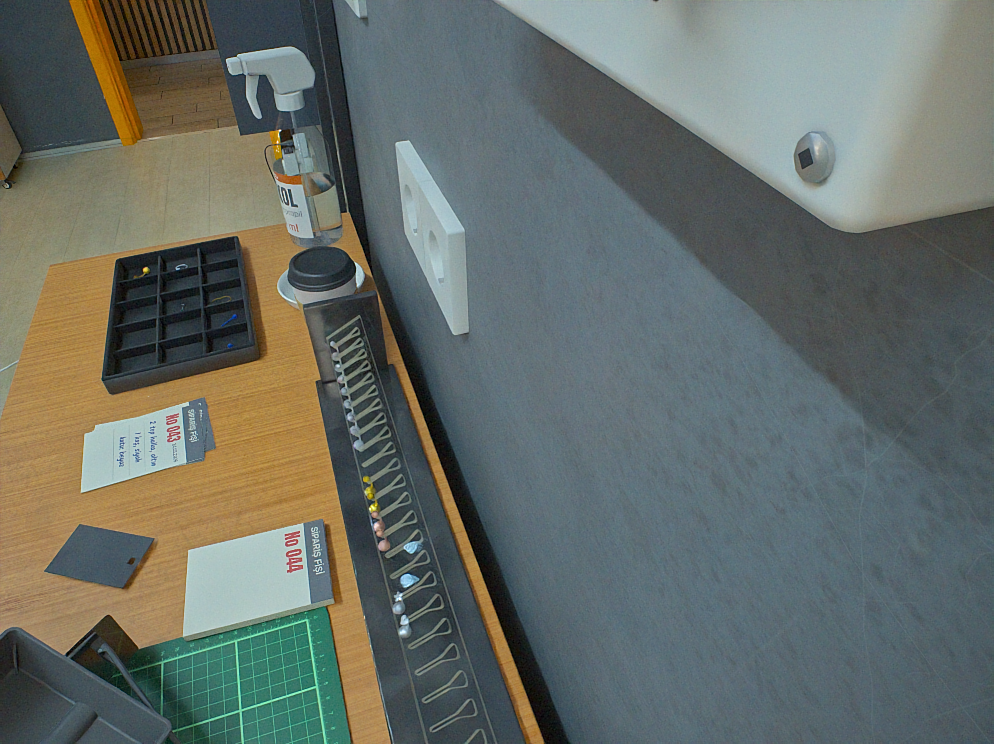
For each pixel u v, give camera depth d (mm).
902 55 60
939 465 109
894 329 112
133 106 3390
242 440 586
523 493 400
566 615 368
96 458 567
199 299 743
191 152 3269
